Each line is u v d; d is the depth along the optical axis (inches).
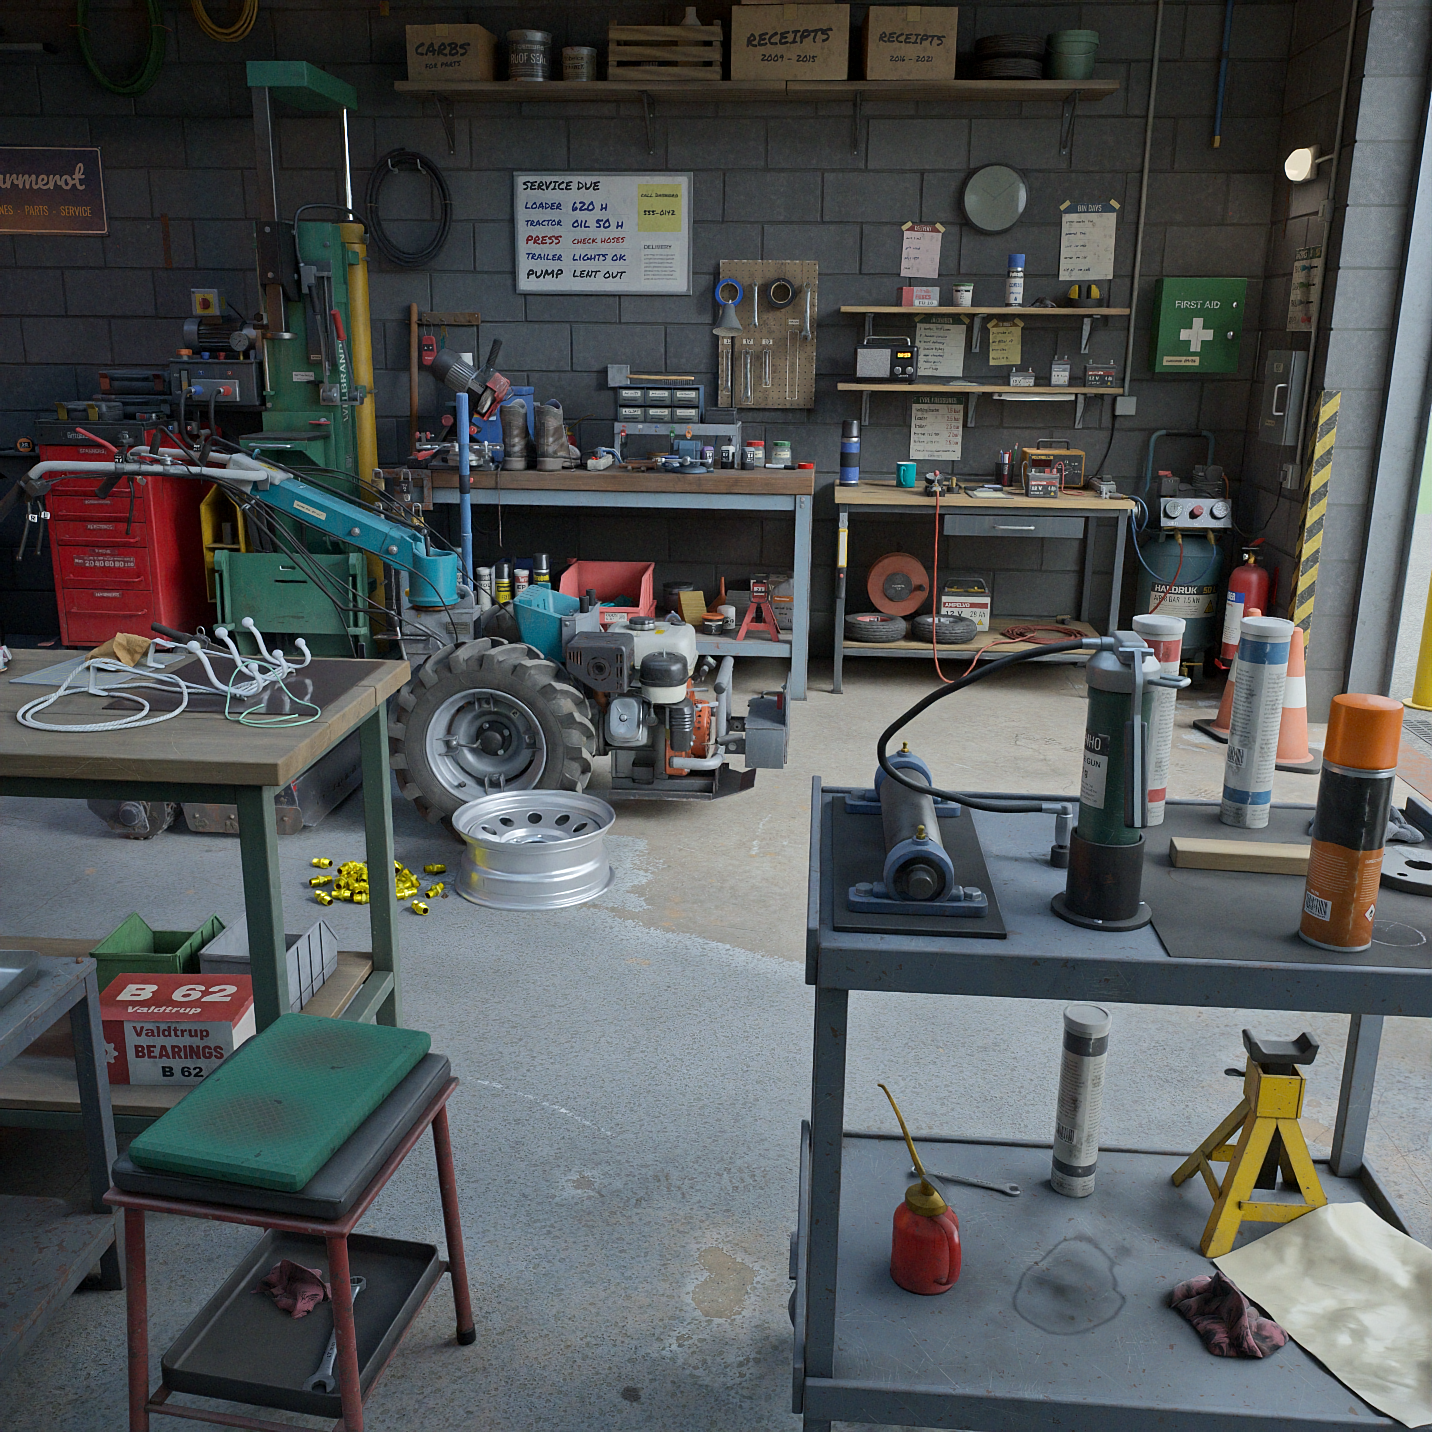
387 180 225.07
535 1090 102.12
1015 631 223.78
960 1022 112.94
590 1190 90.30
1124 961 51.32
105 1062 77.66
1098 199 217.12
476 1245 84.76
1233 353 216.25
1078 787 172.32
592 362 230.08
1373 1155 95.23
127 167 228.10
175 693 87.58
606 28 216.40
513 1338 76.99
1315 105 197.38
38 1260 75.16
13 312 235.76
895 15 202.15
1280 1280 64.15
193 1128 62.82
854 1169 72.53
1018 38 201.87
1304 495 195.68
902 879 54.43
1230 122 212.71
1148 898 57.21
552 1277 81.97
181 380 213.36
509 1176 91.70
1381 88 179.89
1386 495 193.85
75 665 94.60
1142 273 219.46
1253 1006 51.37
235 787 76.24
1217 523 212.70
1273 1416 56.02
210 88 223.58
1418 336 188.04
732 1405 72.36
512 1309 79.26
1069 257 219.57
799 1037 110.23
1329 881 51.99
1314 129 197.42
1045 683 223.96
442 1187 73.41
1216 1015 114.63
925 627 214.86
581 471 207.26
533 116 220.87
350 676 92.38
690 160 220.49
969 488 216.56
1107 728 53.05
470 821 141.58
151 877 140.92
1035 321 222.64
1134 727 50.75
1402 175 182.38
